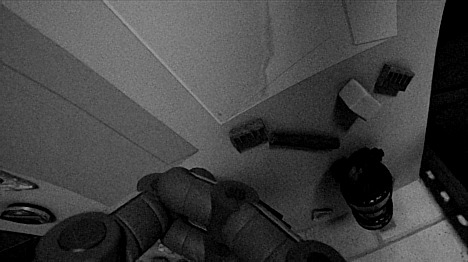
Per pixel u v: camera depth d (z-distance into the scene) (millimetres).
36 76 115
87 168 186
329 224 433
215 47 128
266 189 271
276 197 290
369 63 153
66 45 106
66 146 160
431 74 167
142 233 62
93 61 116
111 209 60
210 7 107
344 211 371
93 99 135
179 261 435
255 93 162
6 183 181
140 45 116
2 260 623
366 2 116
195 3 104
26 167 169
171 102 154
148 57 123
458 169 314
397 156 265
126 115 152
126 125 160
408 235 341
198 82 146
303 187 282
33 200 208
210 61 135
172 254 363
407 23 129
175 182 68
